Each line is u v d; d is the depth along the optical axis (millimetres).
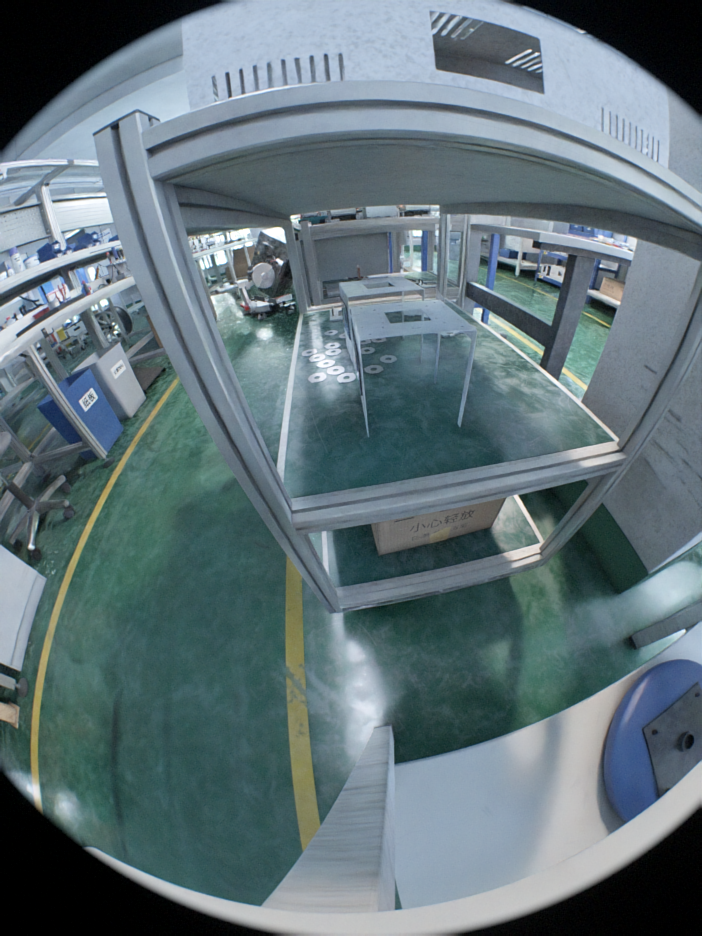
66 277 1281
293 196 293
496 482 325
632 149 80
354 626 682
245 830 318
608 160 91
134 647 625
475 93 74
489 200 447
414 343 647
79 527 946
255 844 293
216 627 685
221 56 74
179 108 1944
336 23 67
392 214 1041
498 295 1320
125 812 269
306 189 253
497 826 213
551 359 1015
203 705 535
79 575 783
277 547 862
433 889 141
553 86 99
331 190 289
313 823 348
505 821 217
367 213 1028
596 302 2827
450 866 173
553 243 688
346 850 65
